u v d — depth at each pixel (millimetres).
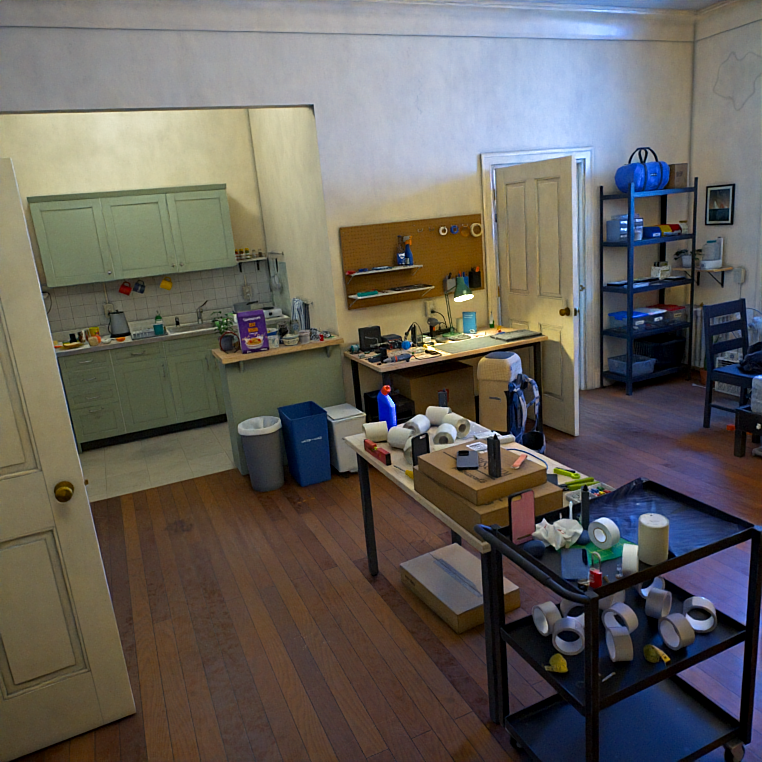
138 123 5673
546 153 5230
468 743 2155
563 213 4450
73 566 2217
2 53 3636
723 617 1950
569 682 1773
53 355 2063
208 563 3477
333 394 4831
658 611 1954
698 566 3031
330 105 4451
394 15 4461
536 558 1787
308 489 4312
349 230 4665
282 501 4164
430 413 3068
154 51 3945
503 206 5055
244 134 6056
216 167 6013
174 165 5861
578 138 5347
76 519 2192
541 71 5078
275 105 4317
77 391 5351
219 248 5869
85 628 2277
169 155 5827
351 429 4415
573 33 5103
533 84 5072
